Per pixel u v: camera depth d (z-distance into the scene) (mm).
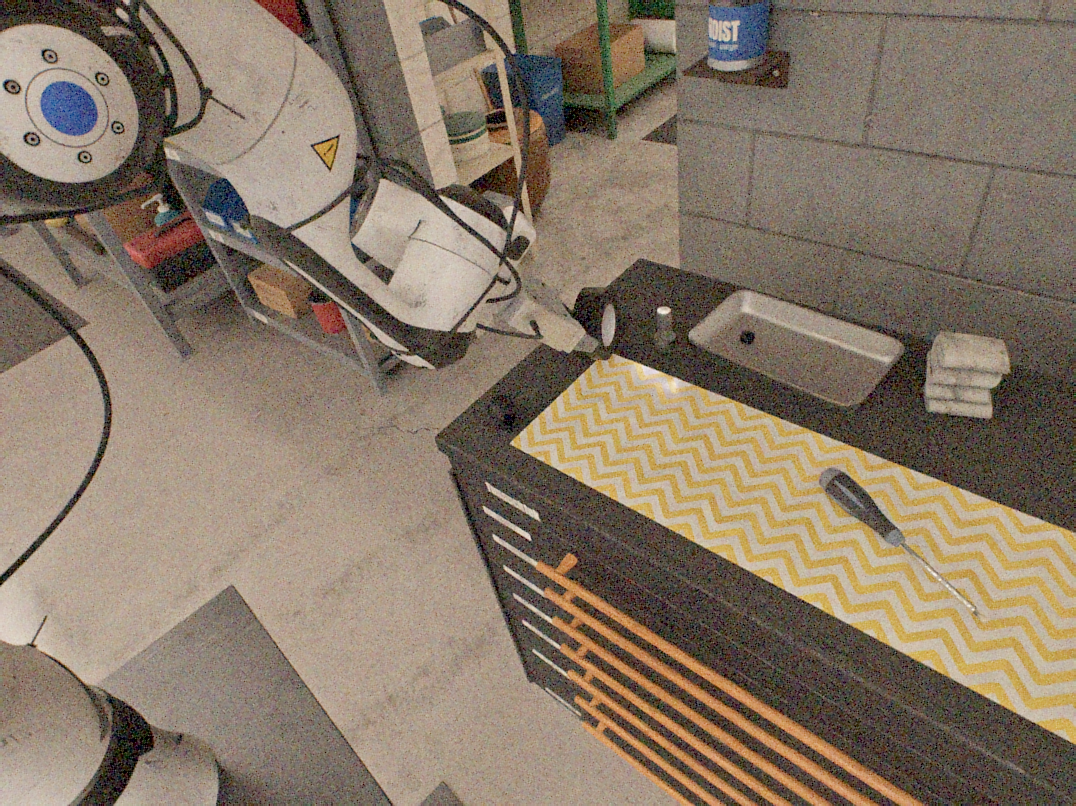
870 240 1261
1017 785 560
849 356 910
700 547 738
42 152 314
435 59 2284
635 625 797
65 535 2221
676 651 767
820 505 752
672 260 2829
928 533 707
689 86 1306
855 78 1108
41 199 329
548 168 3081
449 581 1867
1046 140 994
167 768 579
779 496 769
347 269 563
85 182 335
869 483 763
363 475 2208
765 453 816
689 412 884
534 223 3234
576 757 1491
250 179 483
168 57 393
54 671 493
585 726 1235
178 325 3062
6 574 460
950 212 1140
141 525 2200
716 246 1499
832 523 733
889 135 1128
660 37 4038
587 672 1089
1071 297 1101
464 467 936
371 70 1898
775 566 707
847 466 784
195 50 401
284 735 650
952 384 782
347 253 555
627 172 3465
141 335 3049
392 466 2218
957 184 1107
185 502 2245
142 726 566
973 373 769
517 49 3839
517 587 1112
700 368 943
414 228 668
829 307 1408
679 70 1299
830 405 830
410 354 660
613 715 1207
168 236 2805
